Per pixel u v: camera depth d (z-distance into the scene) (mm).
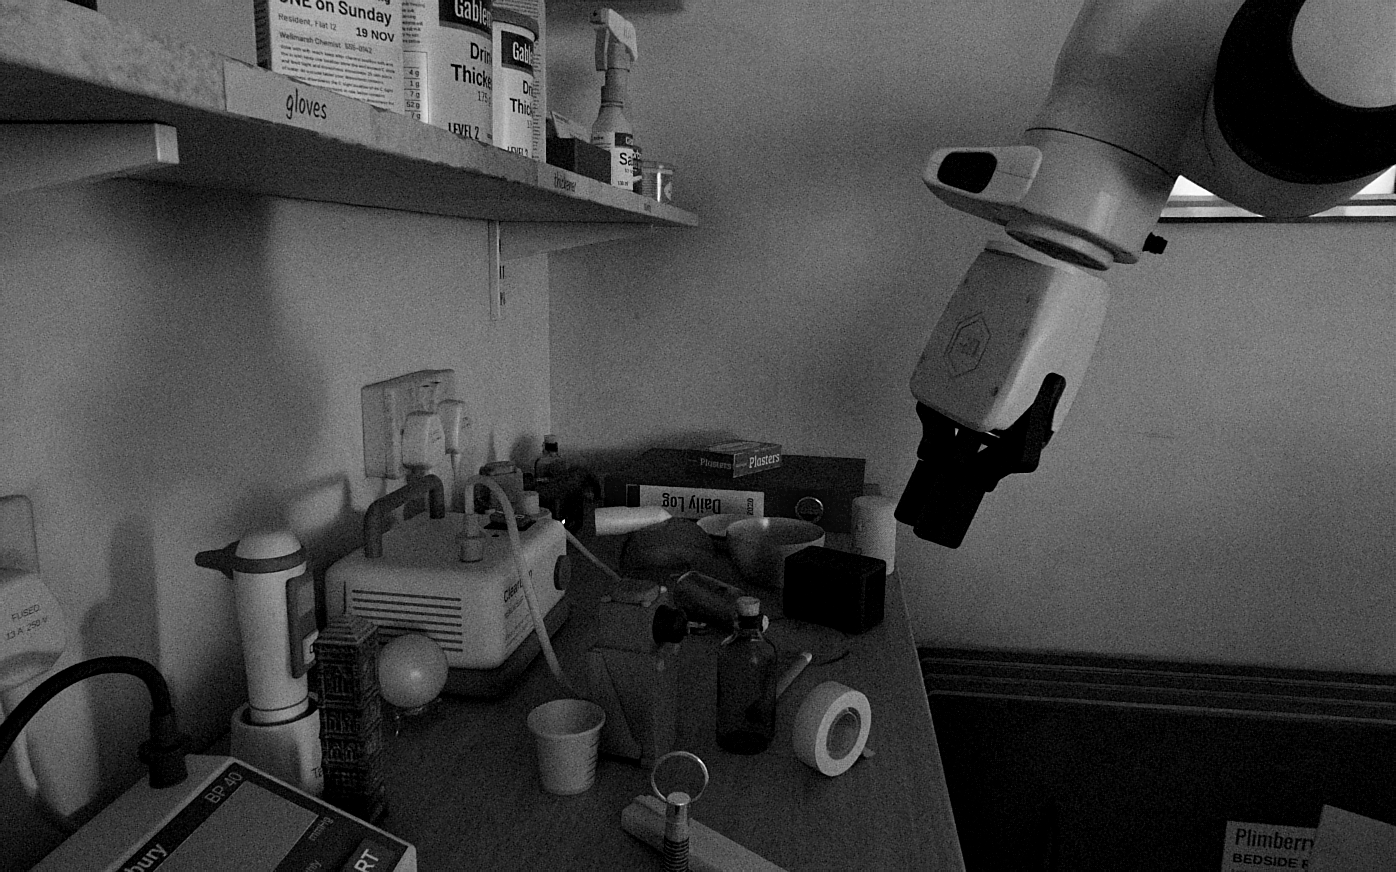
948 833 536
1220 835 1235
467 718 662
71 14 224
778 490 1132
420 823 538
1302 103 397
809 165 1339
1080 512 1371
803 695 706
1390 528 1320
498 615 675
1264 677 1306
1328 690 1265
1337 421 1305
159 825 420
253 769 477
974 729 1254
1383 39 380
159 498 595
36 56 215
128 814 427
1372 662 1354
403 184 562
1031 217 527
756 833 534
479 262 1132
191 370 621
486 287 1159
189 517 624
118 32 239
